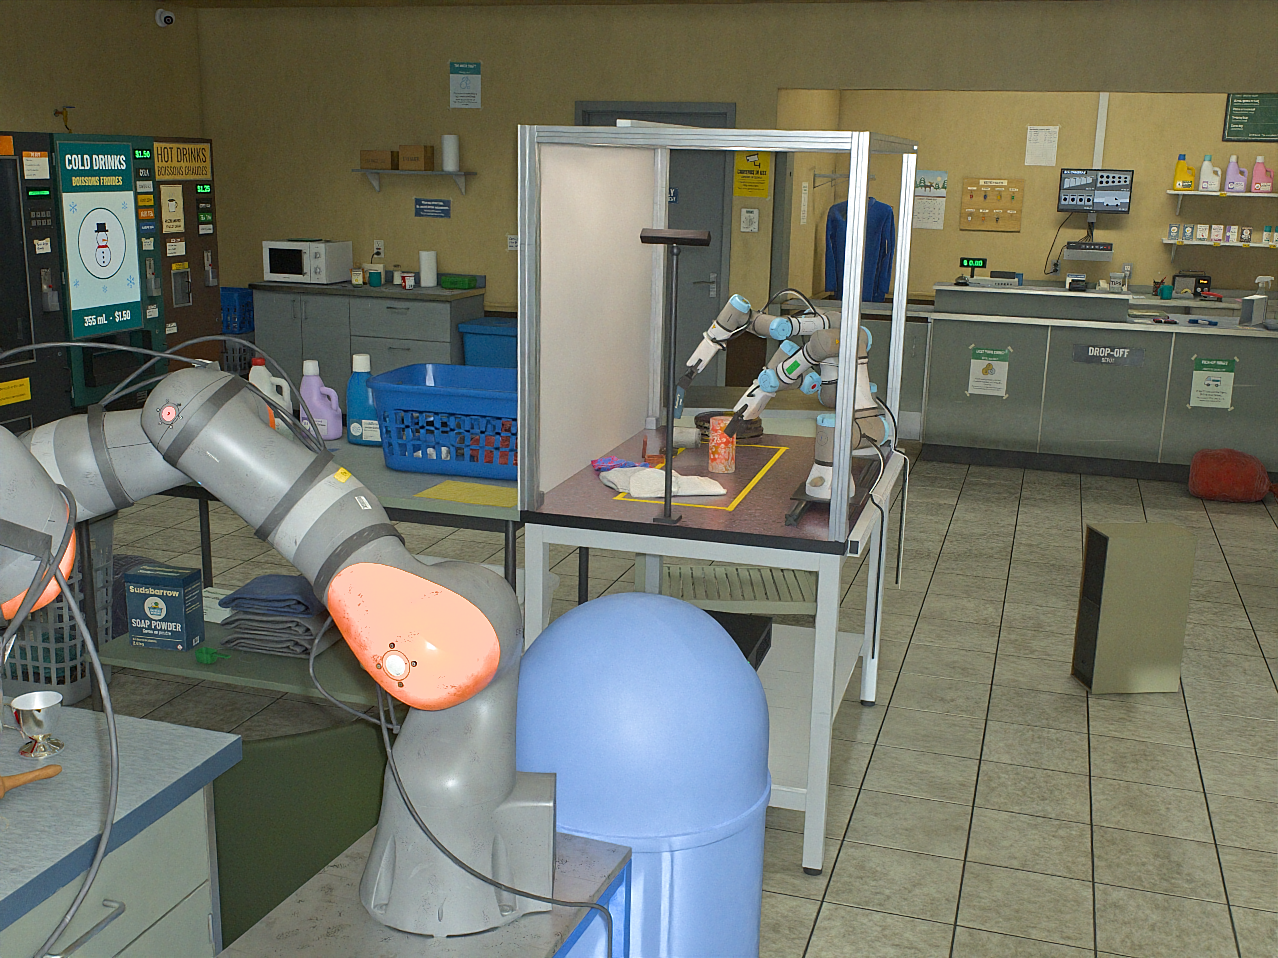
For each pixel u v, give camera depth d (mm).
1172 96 9462
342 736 2255
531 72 8427
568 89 8381
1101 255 9830
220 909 2241
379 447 4283
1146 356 7763
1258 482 7342
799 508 3393
